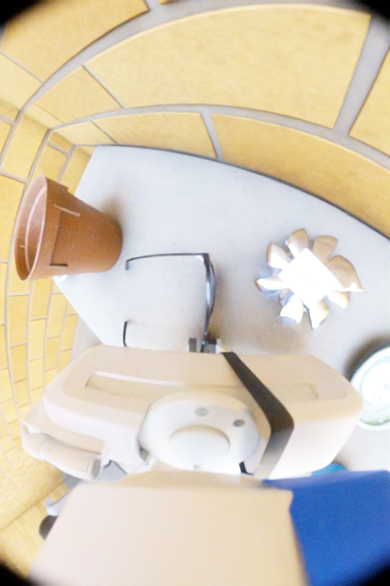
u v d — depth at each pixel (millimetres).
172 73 72
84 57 63
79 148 319
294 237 123
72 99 123
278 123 86
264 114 84
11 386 454
